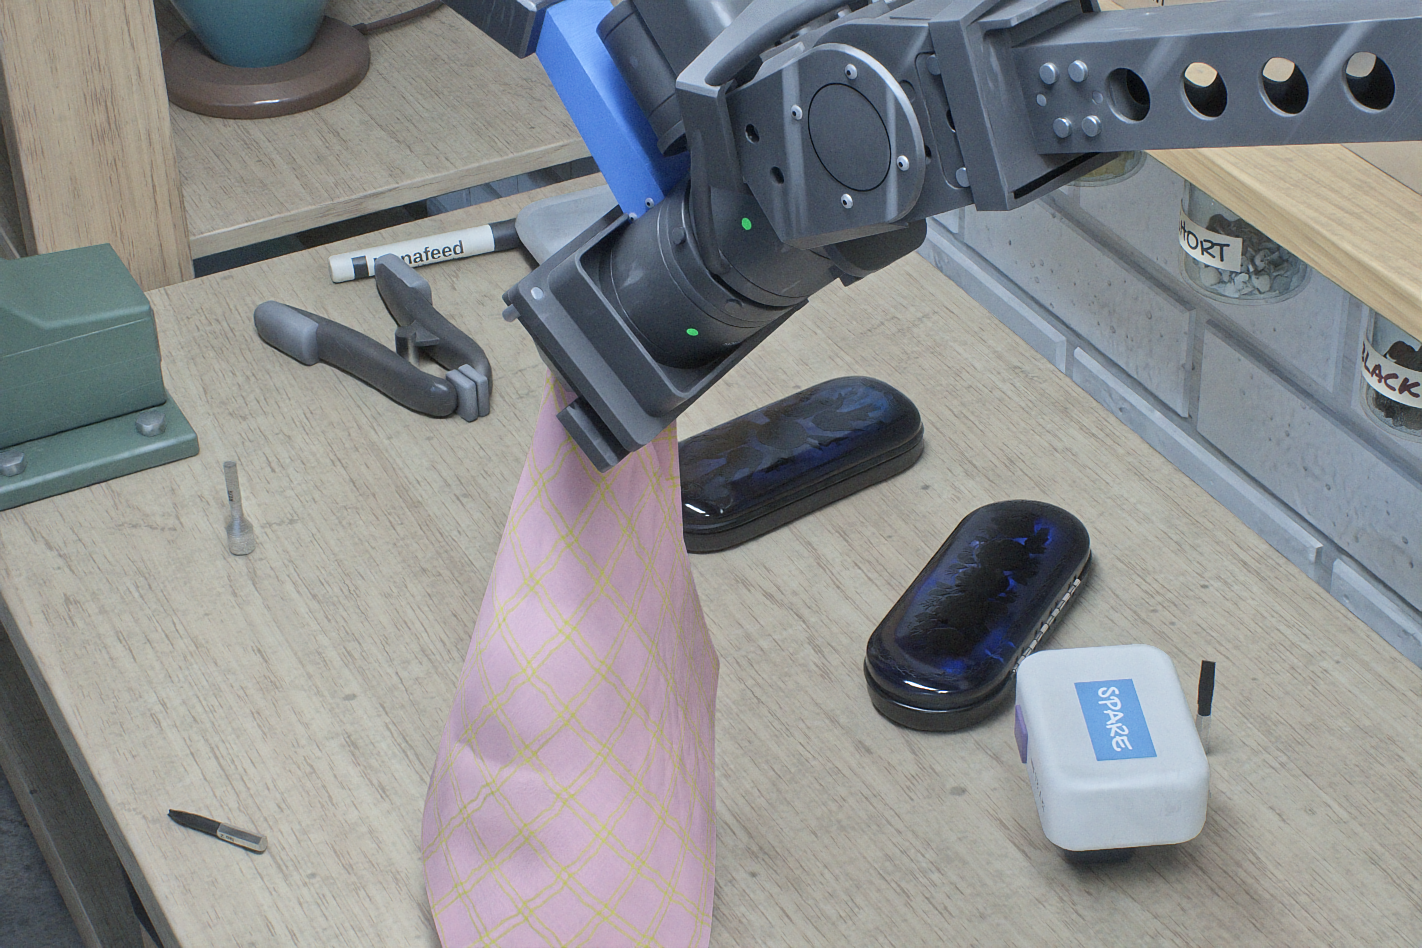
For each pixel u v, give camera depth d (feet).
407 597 4.342
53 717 4.247
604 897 3.504
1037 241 4.942
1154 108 2.458
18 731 8.121
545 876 3.489
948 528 4.453
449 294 5.136
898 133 2.590
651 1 2.856
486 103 5.878
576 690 3.415
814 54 2.631
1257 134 2.382
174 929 3.732
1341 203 3.449
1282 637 4.184
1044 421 4.708
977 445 4.653
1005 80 2.556
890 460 4.548
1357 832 3.810
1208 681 3.889
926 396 4.787
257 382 4.897
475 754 3.495
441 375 4.896
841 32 2.646
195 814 3.890
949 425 4.707
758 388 4.826
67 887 7.706
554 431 3.340
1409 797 3.867
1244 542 4.394
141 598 4.362
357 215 5.572
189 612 4.327
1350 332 4.187
